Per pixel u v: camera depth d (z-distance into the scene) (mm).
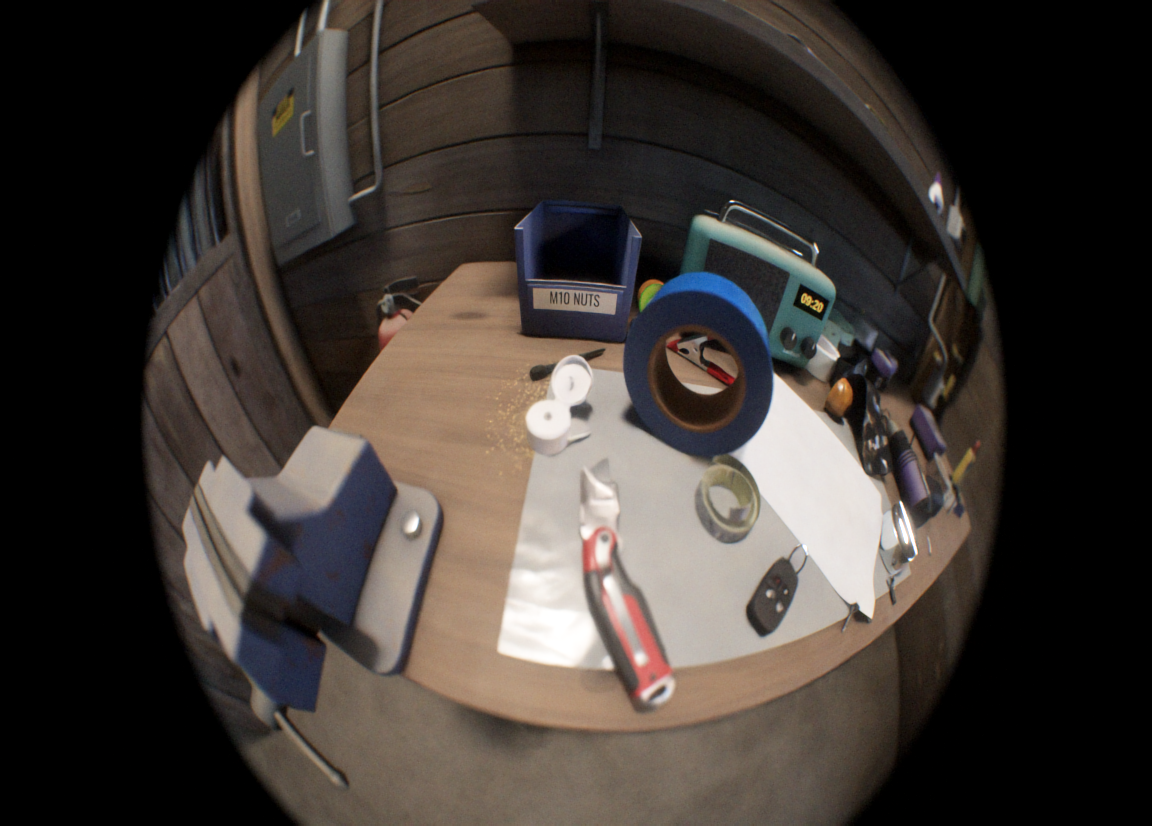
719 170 377
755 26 90
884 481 223
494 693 125
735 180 380
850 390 265
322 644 90
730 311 160
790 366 362
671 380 257
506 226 507
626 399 289
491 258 554
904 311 366
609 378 309
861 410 273
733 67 206
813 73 96
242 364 431
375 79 231
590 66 286
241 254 312
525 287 315
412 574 153
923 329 348
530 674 136
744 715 606
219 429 330
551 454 240
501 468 230
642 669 124
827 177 290
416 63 245
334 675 562
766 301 302
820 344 391
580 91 322
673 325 190
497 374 307
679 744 584
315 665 77
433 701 638
